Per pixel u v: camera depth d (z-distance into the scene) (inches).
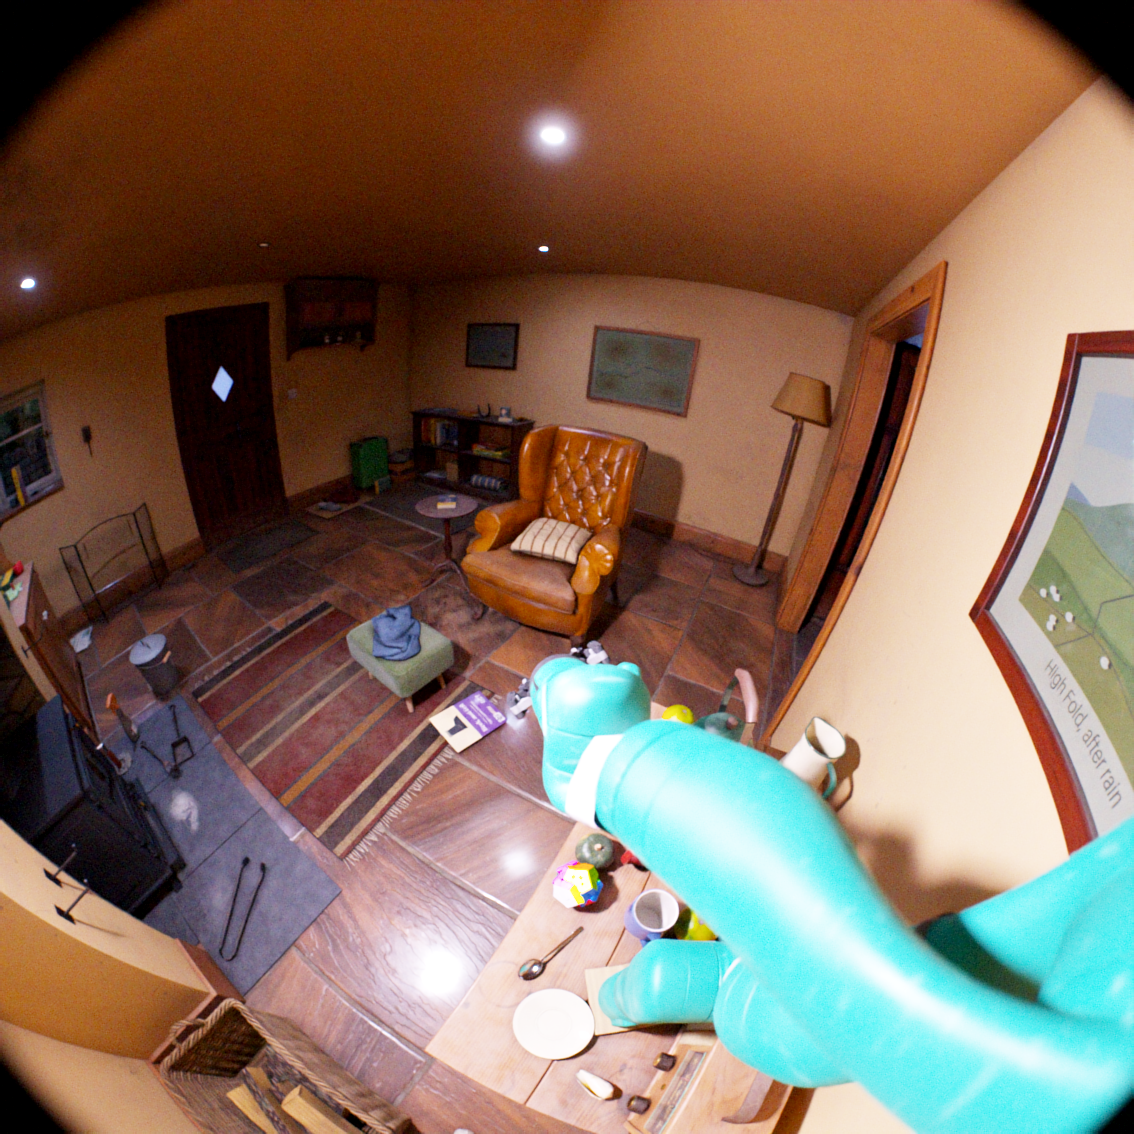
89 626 65.88
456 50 11.80
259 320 90.44
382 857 47.12
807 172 25.54
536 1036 15.15
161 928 25.27
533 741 68.87
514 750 66.74
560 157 33.63
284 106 12.76
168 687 59.25
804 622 109.63
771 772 5.22
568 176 39.60
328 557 111.10
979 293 18.76
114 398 57.60
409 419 172.98
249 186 25.60
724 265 75.47
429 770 60.92
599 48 12.44
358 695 70.63
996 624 15.38
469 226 64.16
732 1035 5.25
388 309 134.68
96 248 17.33
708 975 10.45
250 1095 11.49
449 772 61.24
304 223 46.30
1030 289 11.47
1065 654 9.59
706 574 126.27
